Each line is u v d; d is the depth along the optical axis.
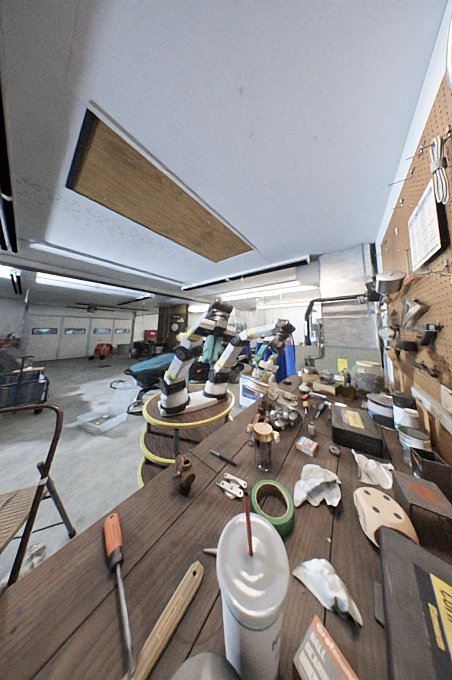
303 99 0.589
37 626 0.226
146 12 0.430
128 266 2.200
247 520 0.225
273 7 0.421
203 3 0.417
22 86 0.564
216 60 0.505
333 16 0.432
